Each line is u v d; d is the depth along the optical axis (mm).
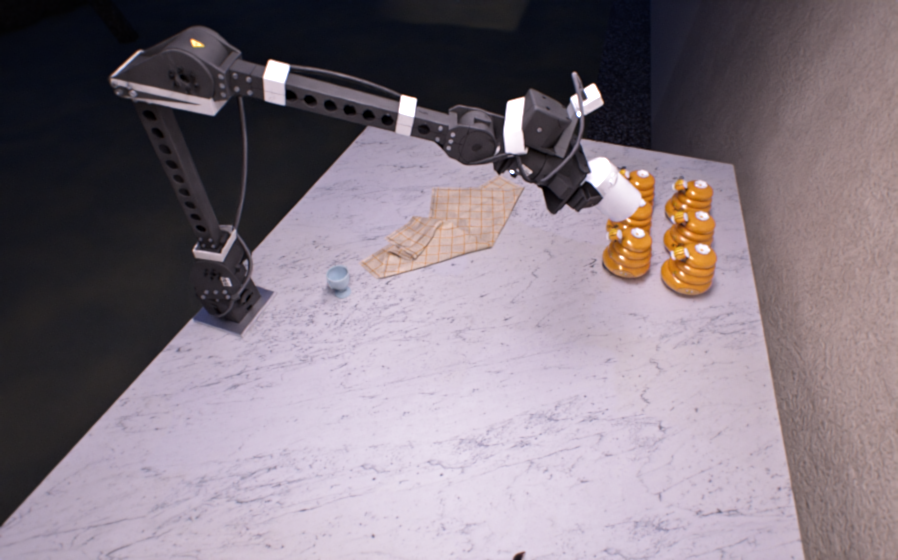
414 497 700
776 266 1053
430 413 796
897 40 825
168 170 662
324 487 711
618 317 943
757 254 1159
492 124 635
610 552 649
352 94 585
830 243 876
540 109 571
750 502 694
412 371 855
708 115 1865
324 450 752
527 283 1010
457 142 607
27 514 685
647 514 683
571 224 1150
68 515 684
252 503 695
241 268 903
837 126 946
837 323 803
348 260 1062
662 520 677
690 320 937
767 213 1158
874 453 660
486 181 1281
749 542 657
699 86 2115
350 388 831
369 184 1272
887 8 875
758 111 1369
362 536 664
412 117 593
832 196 906
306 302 973
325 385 835
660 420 786
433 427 779
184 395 822
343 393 824
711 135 1763
